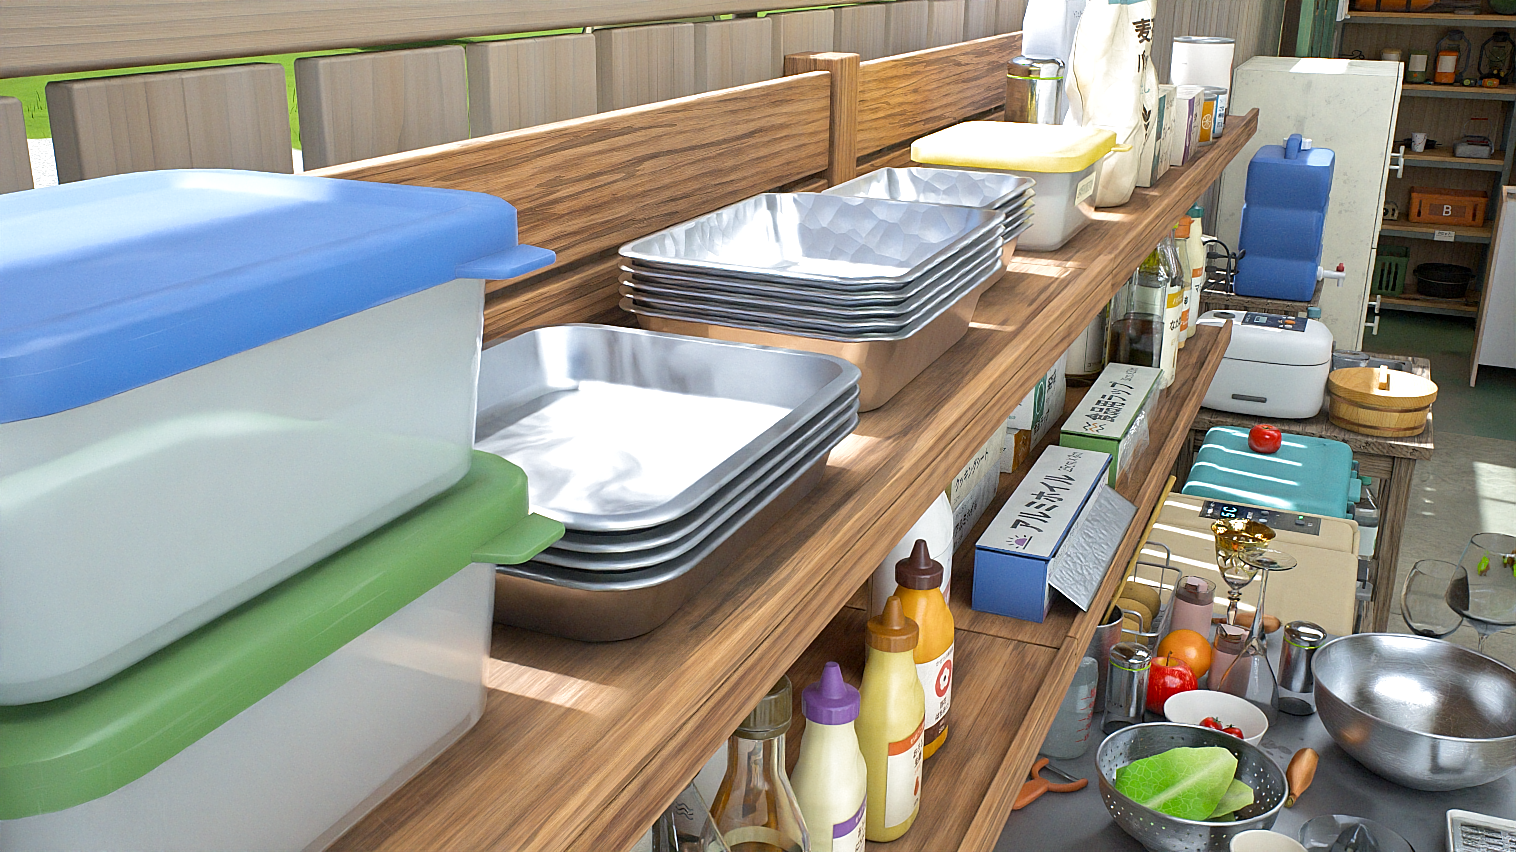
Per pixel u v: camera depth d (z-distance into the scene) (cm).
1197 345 195.9
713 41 94.4
